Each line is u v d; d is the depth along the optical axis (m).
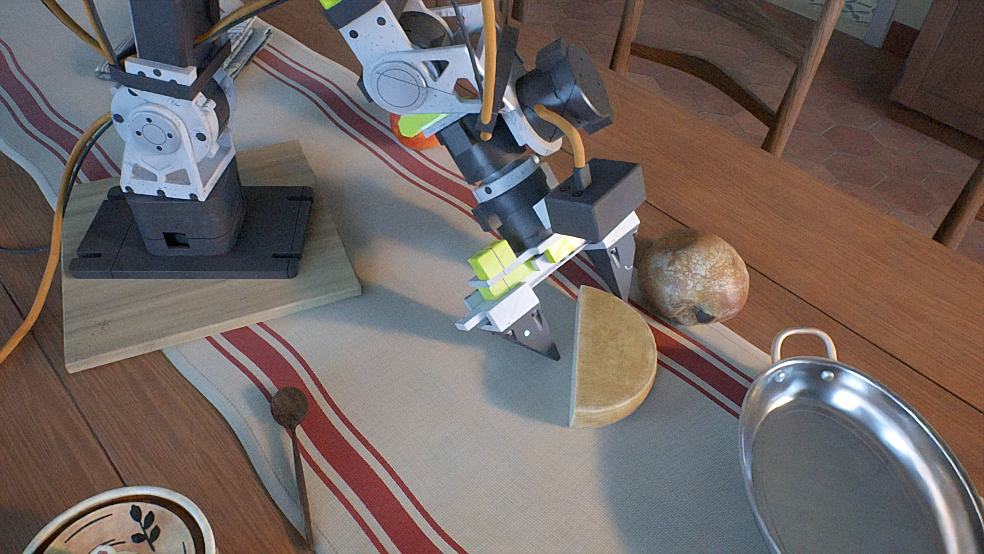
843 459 0.590
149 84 0.576
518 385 0.636
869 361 0.669
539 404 0.623
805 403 0.628
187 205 0.660
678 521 0.551
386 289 0.712
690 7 2.925
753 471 0.579
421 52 0.529
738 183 0.852
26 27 1.064
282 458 0.577
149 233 0.683
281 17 1.110
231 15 0.575
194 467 0.571
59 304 0.686
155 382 0.627
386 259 0.742
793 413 0.620
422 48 0.539
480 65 0.531
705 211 0.813
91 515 0.454
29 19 1.082
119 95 0.598
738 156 0.890
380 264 0.736
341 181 0.829
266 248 0.713
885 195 2.096
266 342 0.660
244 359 0.646
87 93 0.943
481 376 0.642
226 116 0.643
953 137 2.265
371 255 0.745
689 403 0.628
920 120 2.317
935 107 2.207
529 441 0.597
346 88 0.968
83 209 0.761
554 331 0.681
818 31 1.122
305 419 0.604
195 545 0.447
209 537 0.444
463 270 0.734
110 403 0.610
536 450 0.591
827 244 0.781
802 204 0.828
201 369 0.636
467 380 0.638
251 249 0.711
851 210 0.823
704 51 2.668
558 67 0.547
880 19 2.681
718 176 0.860
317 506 0.550
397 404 0.618
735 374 0.651
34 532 0.529
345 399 0.620
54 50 1.019
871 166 2.195
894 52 2.697
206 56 0.607
